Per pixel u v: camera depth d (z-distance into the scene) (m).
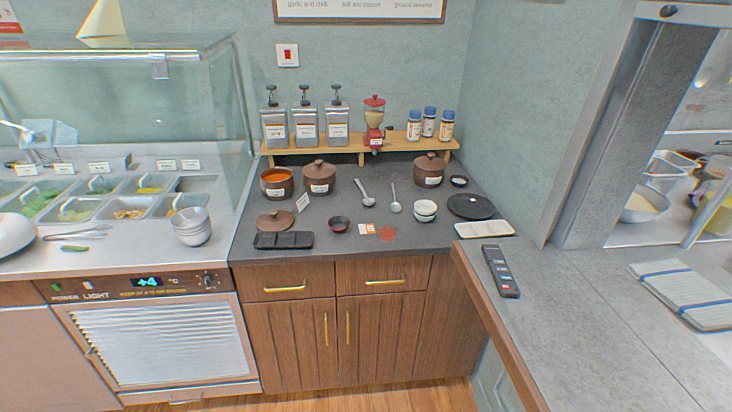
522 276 0.827
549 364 0.636
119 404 1.315
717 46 1.537
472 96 1.403
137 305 1.043
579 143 0.747
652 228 1.081
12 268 0.923
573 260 0.876
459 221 1.133
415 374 1.427
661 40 0.624
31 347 1.087
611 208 0.840
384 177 1.383
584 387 0.600
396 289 1.124
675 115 1.712
